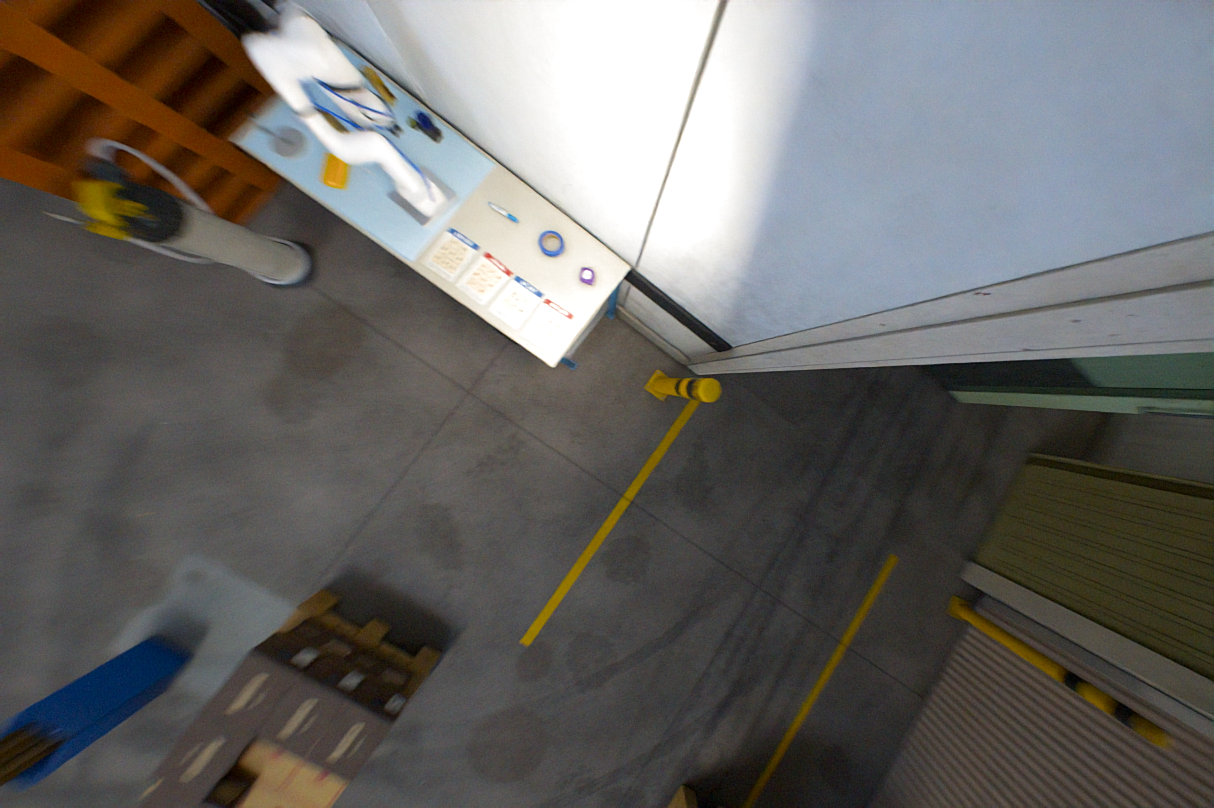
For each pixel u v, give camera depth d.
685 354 2.007
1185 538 1.809
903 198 0.430
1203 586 1.674
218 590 1.752
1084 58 0.250
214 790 1.453
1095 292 0.373
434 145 1.128
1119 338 0.388
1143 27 0.223
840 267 0.606
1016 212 0.364
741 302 0.971
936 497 2.527
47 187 1.194
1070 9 0.236
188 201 1.614
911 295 0.558
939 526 2.528
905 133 0.368
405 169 0.955
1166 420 2.547
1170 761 1.602
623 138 0.673
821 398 2.368
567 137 0.794
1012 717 2.109
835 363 0.894
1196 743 1.577
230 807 1.438
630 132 0.645
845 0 0.307
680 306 1.309
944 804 2.121
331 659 1.602
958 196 0.388
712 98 0.477
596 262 1.216
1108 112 0.265
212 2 1.613
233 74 1.410
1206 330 0.327
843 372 2.401
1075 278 0.374
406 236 1.110
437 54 0.828
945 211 0.411
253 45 0.641
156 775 1.379
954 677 2.453
